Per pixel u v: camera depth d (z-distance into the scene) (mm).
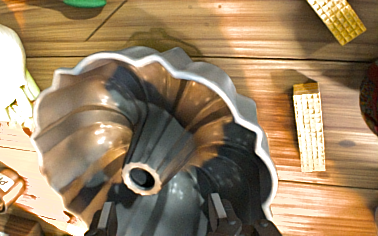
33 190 568
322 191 397
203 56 359
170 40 355
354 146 355
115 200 440
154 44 362
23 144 512
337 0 267
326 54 315
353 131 347
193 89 369
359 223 405
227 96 261
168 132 352
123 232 409
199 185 431
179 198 447
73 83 329
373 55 302
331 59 317
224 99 262
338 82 326
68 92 363
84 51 392
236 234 188
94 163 432
